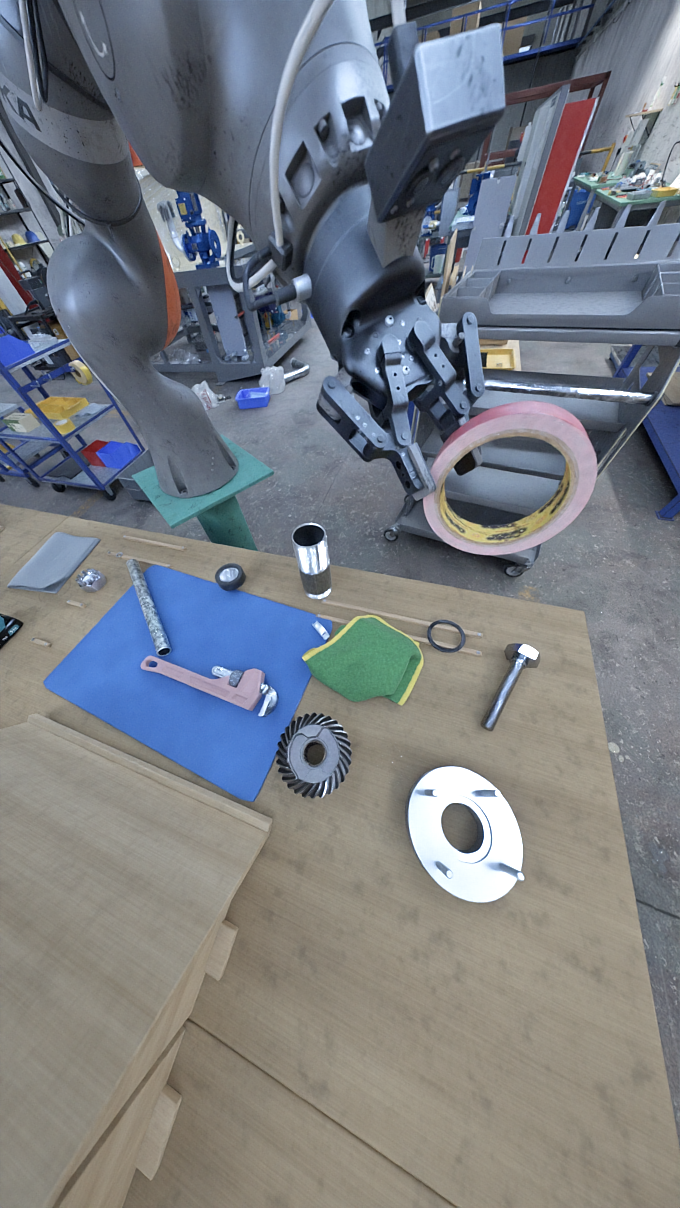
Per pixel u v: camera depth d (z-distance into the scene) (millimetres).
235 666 514
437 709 445
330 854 363
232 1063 284
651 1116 247
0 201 5526
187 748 445
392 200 138
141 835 325
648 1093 253
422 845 340
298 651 518
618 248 888
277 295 188
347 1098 266
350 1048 281
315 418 2718
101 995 199
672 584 1393
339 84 144
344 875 351
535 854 344
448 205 4222
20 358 1609
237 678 470
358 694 451
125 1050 179
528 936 309
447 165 132
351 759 419
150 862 297
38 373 4482
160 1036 248
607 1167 237
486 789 354
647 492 1749
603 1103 252
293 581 615
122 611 611
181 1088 279
